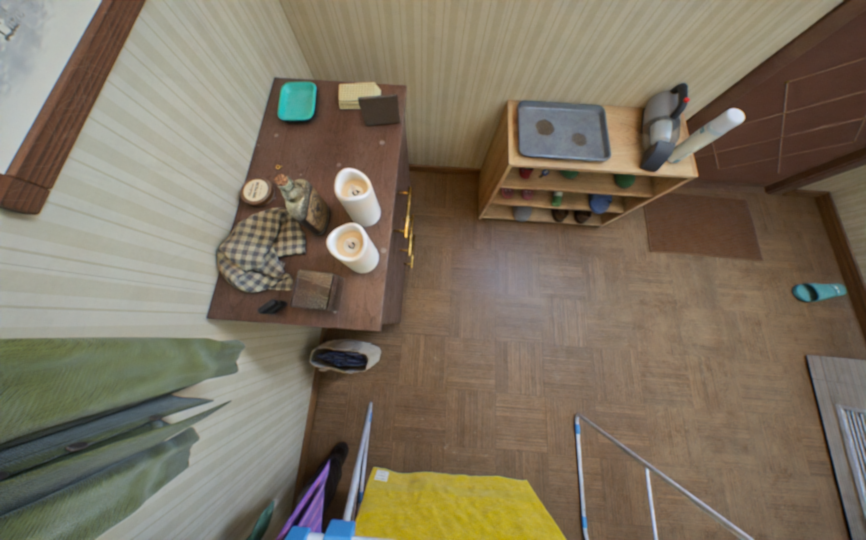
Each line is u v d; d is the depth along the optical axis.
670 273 1.439
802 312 1.386
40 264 0.336
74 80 0.340
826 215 1.510
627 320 1.372
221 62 0.593
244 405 0.756
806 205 1.551
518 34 0.824
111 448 0.287
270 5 0.747
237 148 0.659
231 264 0.602
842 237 1.446
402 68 0.964
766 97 1.001
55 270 0.350
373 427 1.237
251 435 0.799
